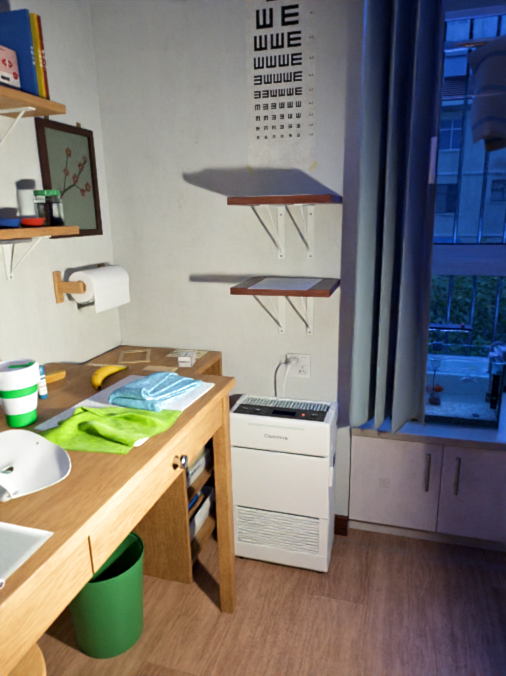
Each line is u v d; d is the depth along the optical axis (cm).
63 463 84.6
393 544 178.4
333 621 145.4
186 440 109.6
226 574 145.5
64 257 156.4
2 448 84.7
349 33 142.3
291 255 163.7
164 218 173.1
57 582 69.0
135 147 169.5
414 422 173.4
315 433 149.7
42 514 73.5
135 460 89.3
